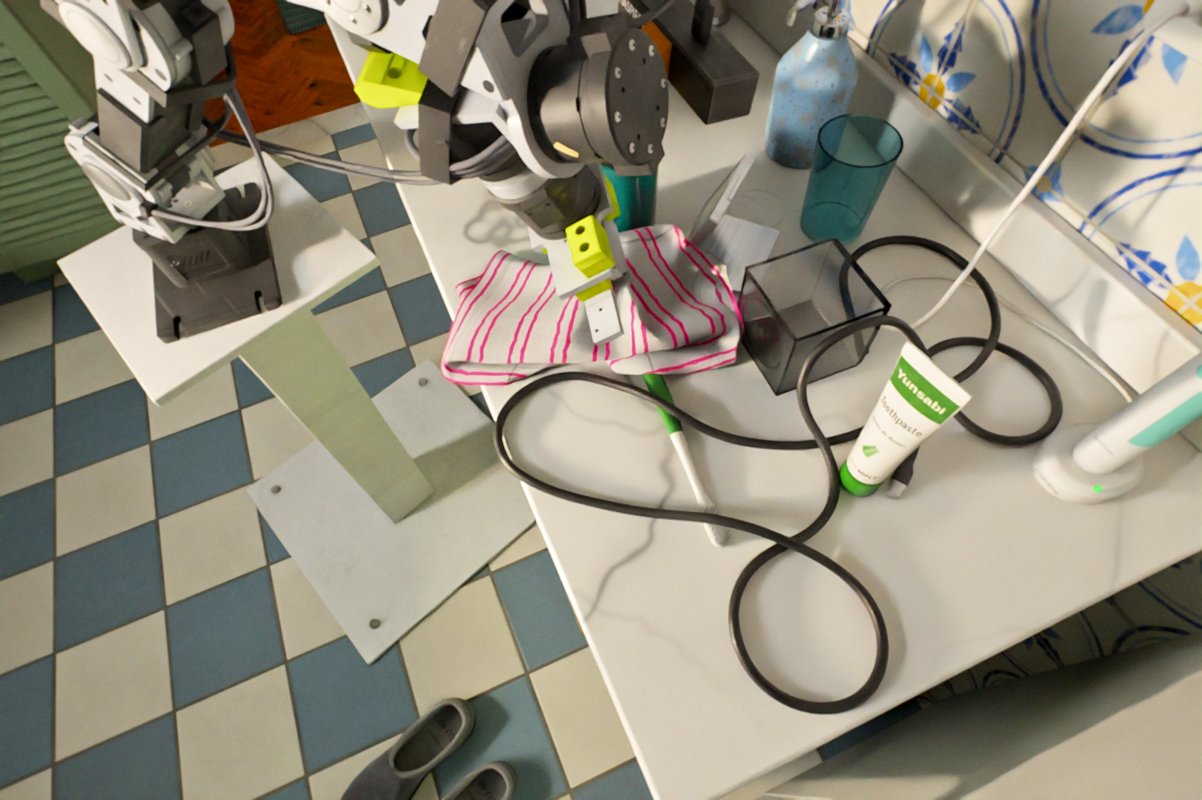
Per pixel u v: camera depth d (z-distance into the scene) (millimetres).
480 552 1258
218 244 679
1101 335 513
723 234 609
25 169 1462
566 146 327
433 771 1085
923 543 456
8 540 1341
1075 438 466
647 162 336
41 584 1289
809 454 495
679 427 504
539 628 1192
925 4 566
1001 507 466
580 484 494
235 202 772
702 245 604
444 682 1154
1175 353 467
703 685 418
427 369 1481
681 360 528
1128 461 432
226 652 1202
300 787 1084
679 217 628
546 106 316
